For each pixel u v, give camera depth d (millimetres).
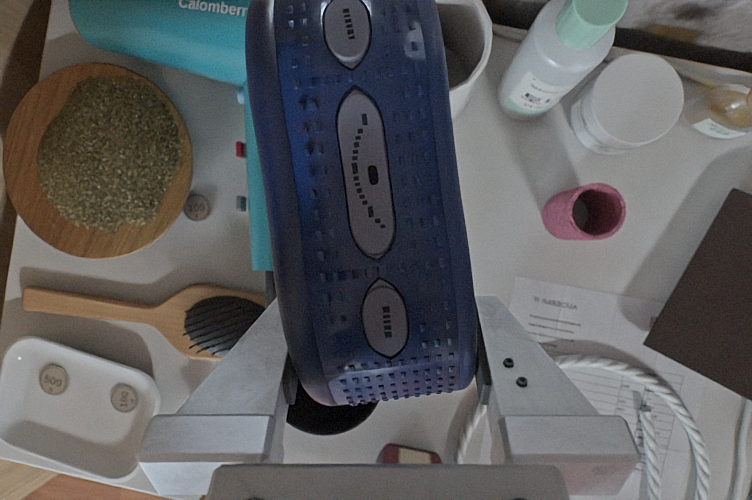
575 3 247
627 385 414
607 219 367
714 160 401
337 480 94
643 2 367
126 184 399
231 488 93
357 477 95
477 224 413
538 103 351
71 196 400
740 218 382
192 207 422
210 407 120
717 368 373
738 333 372
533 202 410
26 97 407
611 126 355
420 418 424
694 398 412
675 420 413
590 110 359
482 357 133
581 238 355
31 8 451
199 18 339
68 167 394
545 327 414
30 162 410
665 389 403
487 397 130
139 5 344
